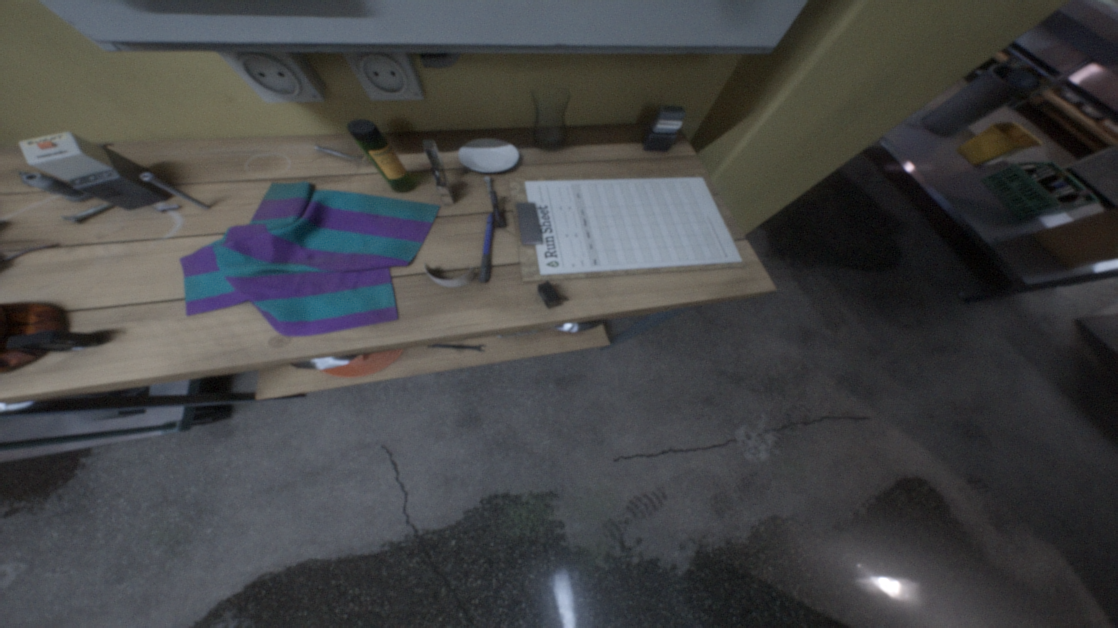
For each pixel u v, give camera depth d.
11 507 0.868
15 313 0.278
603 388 1.162
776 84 0.383
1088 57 1.081
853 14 0.297
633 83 0.433
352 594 0.859
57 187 0.328
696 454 1.096
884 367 1.312
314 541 0.899
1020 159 2.054
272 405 1.035
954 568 1.025
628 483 1.038
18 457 0.790
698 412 1.159
